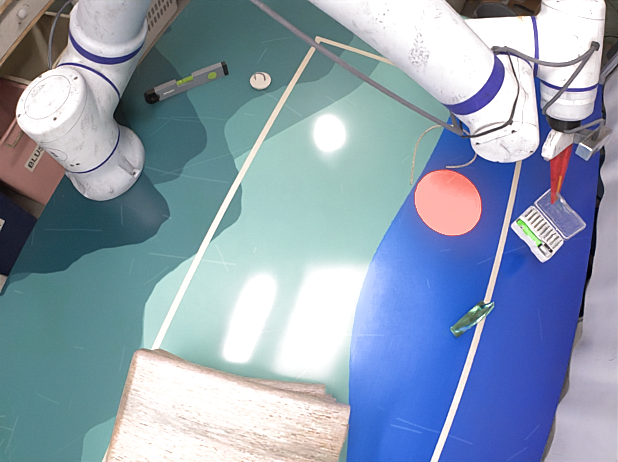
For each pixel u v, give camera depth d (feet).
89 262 2.725
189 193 2.902
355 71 1.485
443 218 2.855
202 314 2.623
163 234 2.799
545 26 1.651
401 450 2.350
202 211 2.857
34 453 2.268
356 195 2.905
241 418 1.700
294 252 2.766
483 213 2.872
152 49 3.373
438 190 2.926
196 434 1.663
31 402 2.384
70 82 2.126
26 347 2.509
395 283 2.702
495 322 2.615
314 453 1.675
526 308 2.644
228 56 3.328
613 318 2.251
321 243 2.788
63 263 2.719
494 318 2.624
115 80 2.422
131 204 2.873
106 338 2.554
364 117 3.122
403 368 2.521
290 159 2.994
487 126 1.615
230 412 1.704
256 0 1.248
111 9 1.825
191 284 2.687
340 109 3.144
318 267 2.734
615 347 2.100
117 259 2.736
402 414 2.426
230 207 2.868
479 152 1.779
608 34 6.523
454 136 3.081
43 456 2.266
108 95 2.388
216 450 1.649
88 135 2.300
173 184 2.925
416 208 2.878
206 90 3.205
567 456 2.114
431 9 1.223
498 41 1.723
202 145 3.032
